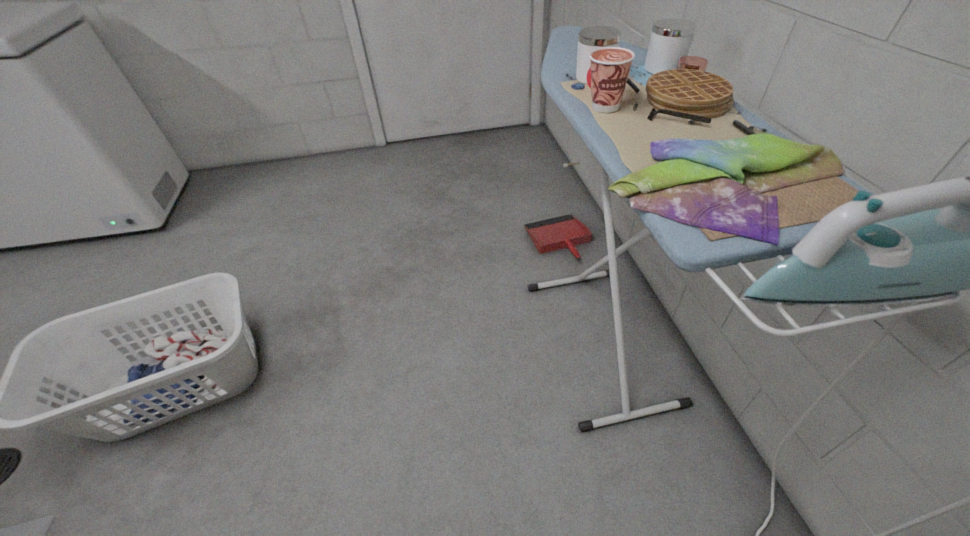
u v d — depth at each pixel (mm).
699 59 1003
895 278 530
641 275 1792
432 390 1449
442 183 2319
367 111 2475
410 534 1149
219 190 2342
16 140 1699
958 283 546
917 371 799
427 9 2193
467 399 1421
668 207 677
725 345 1327
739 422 1331
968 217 528
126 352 1602
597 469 1250
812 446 1065
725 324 1313
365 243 1993
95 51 1876
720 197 685
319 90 2343
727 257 611
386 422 1373
